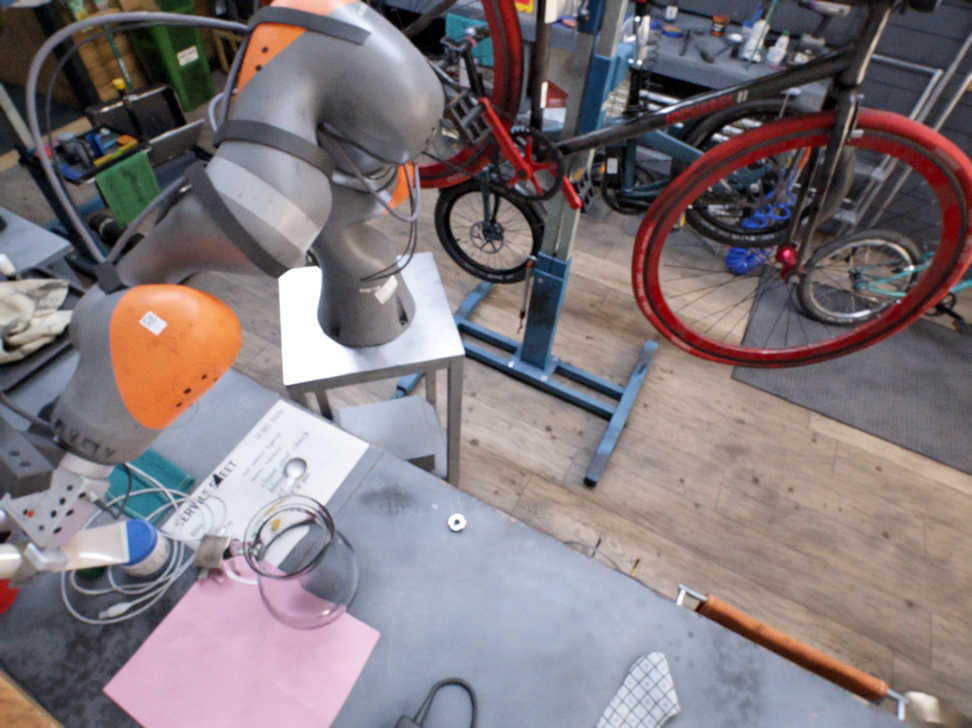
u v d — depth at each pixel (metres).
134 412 0.547
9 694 0.443
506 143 1.202
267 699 0.735
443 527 0.906
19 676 0.735
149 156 2.341
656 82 2.510
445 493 0.946
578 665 0.782
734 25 2.641
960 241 1.069
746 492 2.025
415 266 1.438
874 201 2.869
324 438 1.004
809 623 1.732
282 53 0.570
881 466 2.124
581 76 1.386
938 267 1.122
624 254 2.897
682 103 1.053
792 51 2.460
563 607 0.833
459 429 1.502
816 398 2.324
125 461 0.571
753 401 2.303
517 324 2.527
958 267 1.106
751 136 1.004
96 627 0.781
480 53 2.701
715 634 0.817
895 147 0.968
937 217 2.773
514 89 1.165
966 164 0.961
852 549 1.898
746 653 0.802
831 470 2.102
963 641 1.712
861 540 1.921
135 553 0.781
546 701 0.751
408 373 1.258
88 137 2.120
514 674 0.771
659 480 2.041
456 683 0.760
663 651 0.799
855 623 1.737
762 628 0.850
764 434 2.197
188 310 0.550
